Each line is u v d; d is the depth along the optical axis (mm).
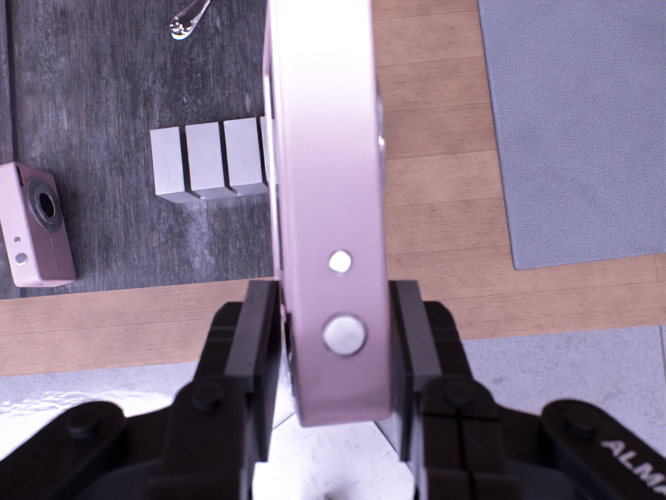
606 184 456
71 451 84
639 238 453
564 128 460
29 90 489
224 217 475
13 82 490
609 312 460
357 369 115
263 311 119
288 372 133
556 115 461
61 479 79
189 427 88
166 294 477
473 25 478
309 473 1338
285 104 113
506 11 467
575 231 455
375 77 117
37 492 77
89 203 481
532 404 1336
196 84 482
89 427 86
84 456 83
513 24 466
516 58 464
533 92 462
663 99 458
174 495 71
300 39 114
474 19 478
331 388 114
